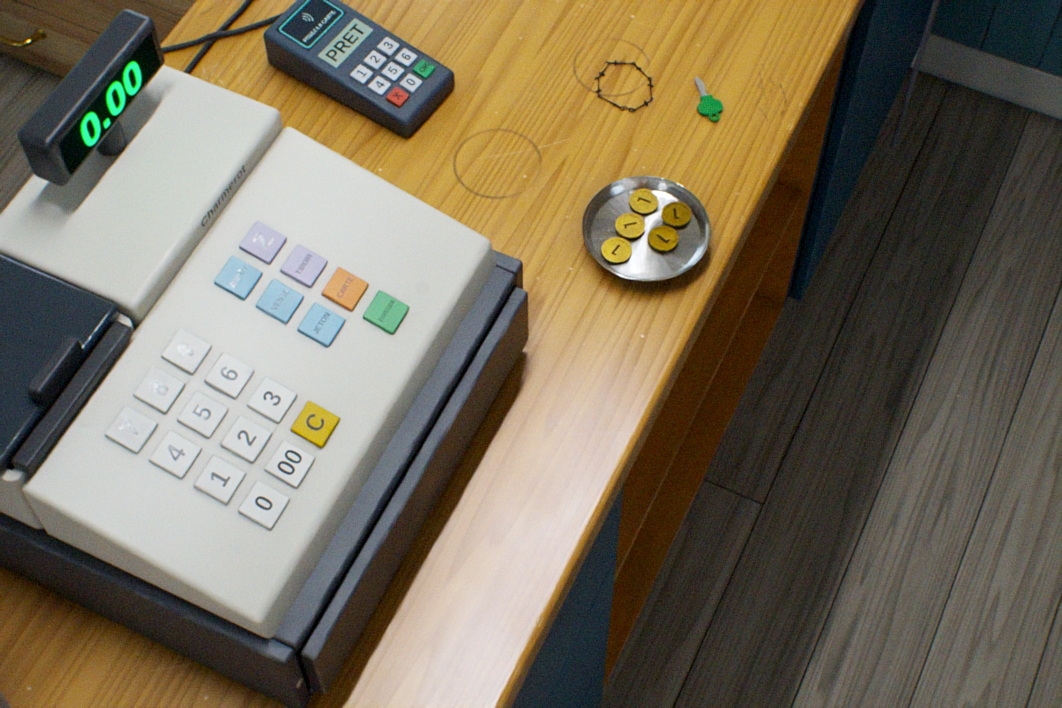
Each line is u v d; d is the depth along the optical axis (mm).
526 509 1249
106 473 1079
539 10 1541
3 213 1166
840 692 2131
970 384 2395
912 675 2145
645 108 1475
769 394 2382
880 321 2455
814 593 2208
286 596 1086
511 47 1515
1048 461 2324
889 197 2586
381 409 1148
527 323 1293
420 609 1203
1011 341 2437
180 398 1115
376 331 1175
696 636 2173
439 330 1192
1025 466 2319
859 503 2285
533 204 1413
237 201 1194
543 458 1274
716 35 1525
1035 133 2662
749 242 2075
